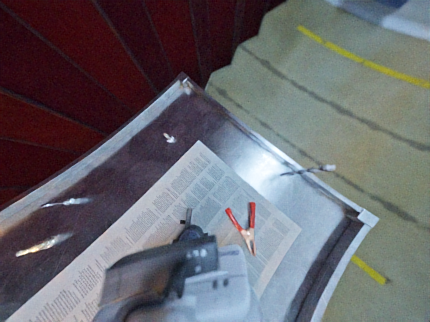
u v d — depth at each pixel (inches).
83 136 31.49
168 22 30.57
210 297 6.61
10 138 26.99
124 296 5.74
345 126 49.61
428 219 43.60
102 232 11.24
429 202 44.51
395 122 49.65
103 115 31.52
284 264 10.73
